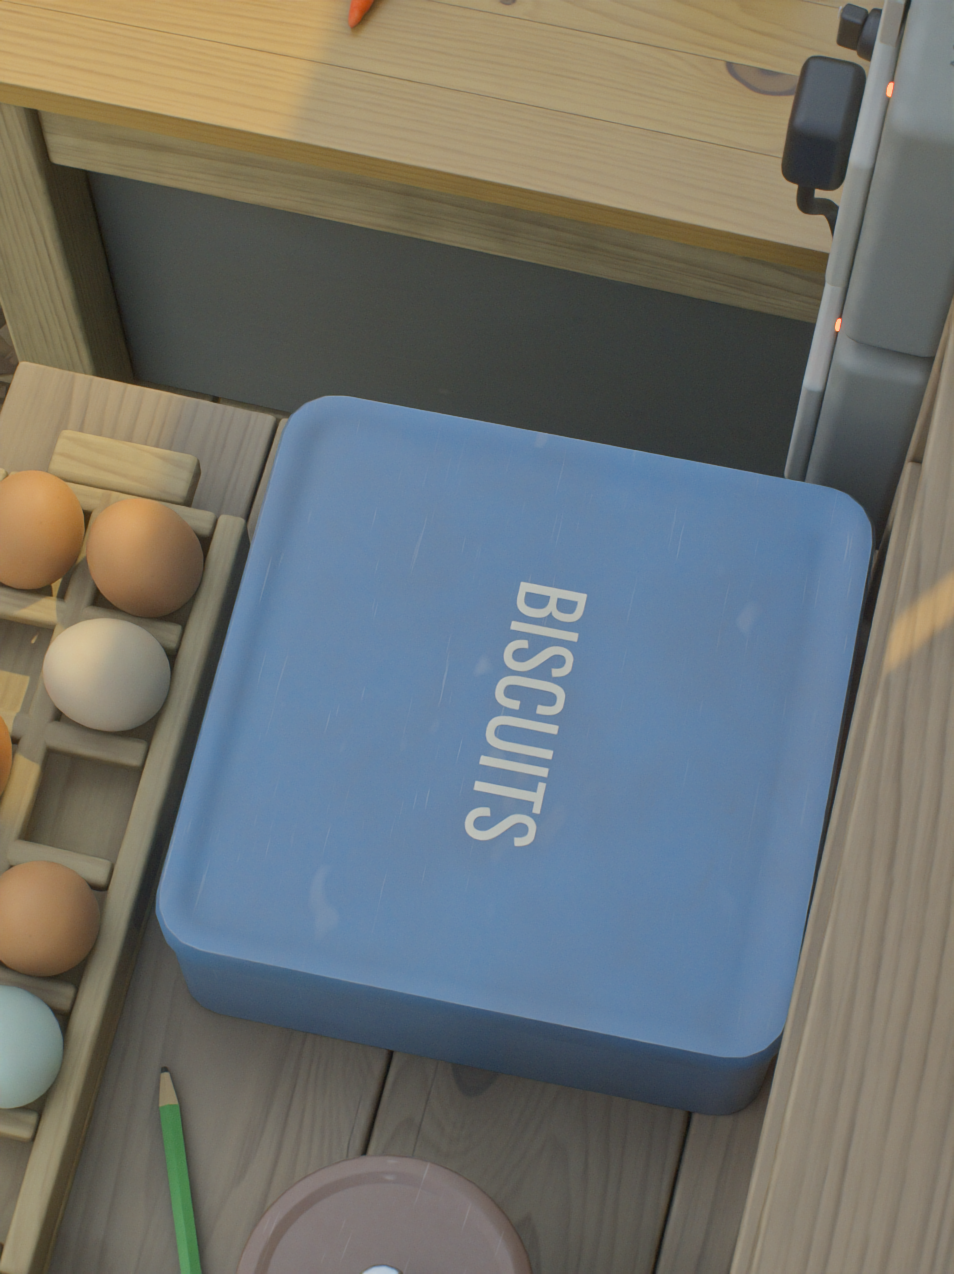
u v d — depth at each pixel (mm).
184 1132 1048
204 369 1562
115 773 1098
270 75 1238
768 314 1358
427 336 1464
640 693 1025
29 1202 1001
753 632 1034
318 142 1224
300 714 1022
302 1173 1042
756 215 1207
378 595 1041
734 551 1047
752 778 1011
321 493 1058
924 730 816
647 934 988
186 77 1238
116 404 1172
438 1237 902
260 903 993
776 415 1448
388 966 983
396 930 989
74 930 1012
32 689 1112
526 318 1421
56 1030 1006
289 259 1426
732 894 993
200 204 1398
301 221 1389
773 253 1211
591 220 1224
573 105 1231
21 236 1370
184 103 1233
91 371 1490
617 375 1452
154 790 1065
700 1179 1040
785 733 1018
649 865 998
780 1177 764
